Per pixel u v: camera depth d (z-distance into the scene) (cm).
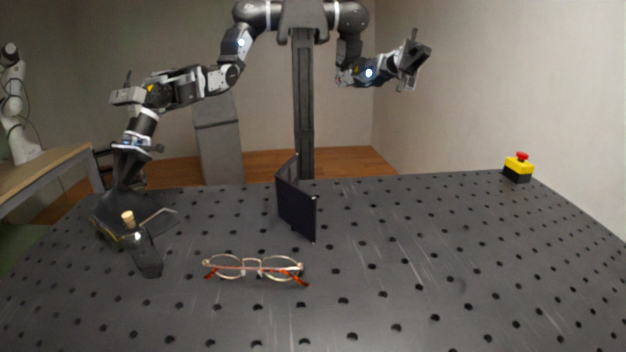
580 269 23.8
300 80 69.7
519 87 84.0
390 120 244.8
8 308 16.0
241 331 23.0
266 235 38.6
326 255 34.4
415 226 39.6
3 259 72.8
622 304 14.9
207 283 29.0
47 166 68.3
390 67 54.6
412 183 54.0
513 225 37.1
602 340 12.7
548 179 74.1
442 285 27.6
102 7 184.5
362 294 27.8
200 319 23.8
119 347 18.2
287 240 37.5
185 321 23.3
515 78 85.2
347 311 25.6
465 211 42.7
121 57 220.6
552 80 64.7
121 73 229.5
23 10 101.6
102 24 194.9
